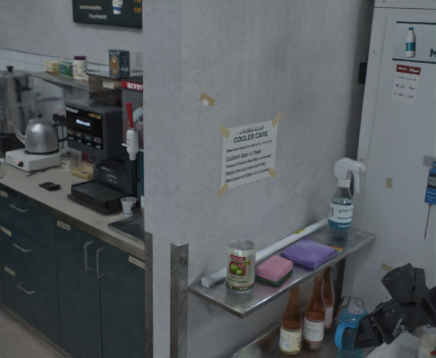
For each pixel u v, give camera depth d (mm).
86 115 2415
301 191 1596
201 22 1146
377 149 1651
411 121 1563
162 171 1241
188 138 1197
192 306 1342
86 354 2699
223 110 1261
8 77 3182
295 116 1484
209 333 1420
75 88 3313
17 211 2879
